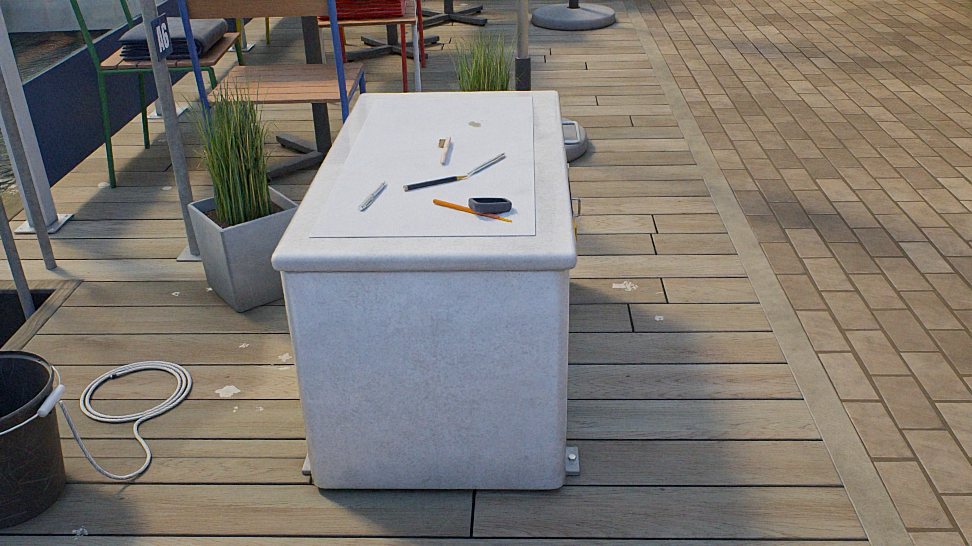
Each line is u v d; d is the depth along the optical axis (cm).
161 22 250.9
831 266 265.1
